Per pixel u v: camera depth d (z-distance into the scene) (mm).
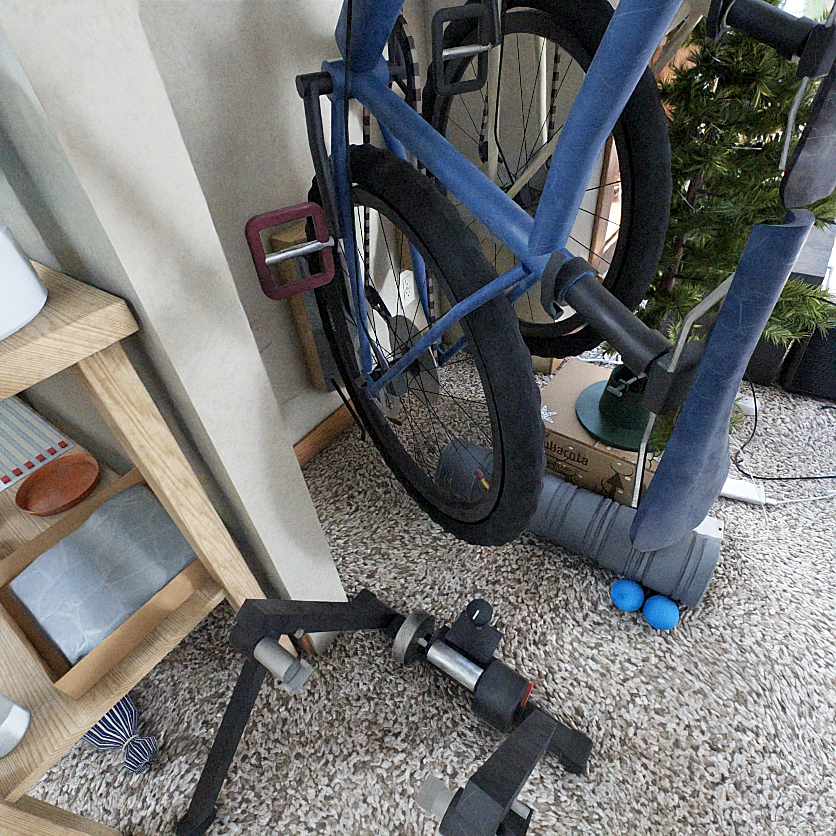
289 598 849
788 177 543
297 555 811
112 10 375
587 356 1674
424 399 912
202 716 926
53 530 823
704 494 420
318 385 1299
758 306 301
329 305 1059
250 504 680
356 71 584
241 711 739
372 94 572
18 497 926
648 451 1063
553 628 995
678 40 663
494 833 464
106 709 660
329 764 852
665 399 375
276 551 762
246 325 573
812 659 914
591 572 1080
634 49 301
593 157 368
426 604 1056
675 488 390
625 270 823
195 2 790
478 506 800
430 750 855
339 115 616
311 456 1404
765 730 838
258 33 888
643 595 983
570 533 1047
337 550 1176
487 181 485
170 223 464
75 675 643
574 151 364
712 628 970
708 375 340
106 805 834
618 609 1014
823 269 1274
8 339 430
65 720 641
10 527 895
